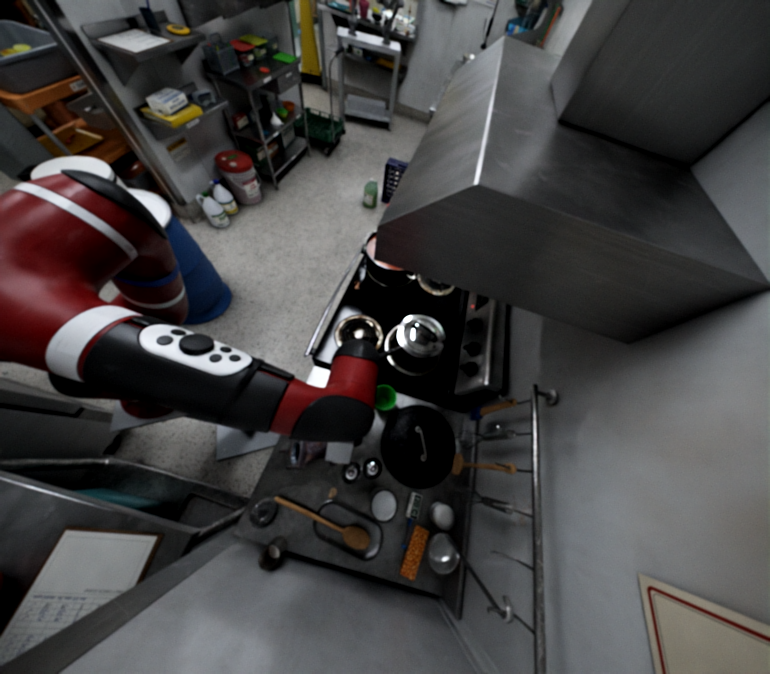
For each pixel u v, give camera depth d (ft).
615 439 1.178
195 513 3.682
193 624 1.189
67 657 0.888
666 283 0.918
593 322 1.189
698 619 0.747
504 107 1.182
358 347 1.362
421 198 0.961
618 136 1.220
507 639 1.403
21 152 4.470
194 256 4.811
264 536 2.099
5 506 1.922
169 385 0.803
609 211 0.870
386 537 2.245
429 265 1.153
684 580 0.814
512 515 1.683
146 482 3.752
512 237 0.923
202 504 3.744
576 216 0.812
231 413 0.868
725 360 0.890
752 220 0.943
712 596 0.747
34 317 0.725
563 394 1.588
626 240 0.824
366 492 2.381
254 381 0.889
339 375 1.180
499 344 2.424
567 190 0.889
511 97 1.273
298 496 2.271
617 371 1.279
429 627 1.751
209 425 4.915
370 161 10.555
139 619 1.128
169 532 2.018
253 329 6.033
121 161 6.762
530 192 0.832
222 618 1.276
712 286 0.881
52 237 0.816
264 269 6.929
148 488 3.723
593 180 0.970
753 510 0.725
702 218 0.986
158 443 4.631
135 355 0.780
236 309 6.202
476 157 0.912
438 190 0.920
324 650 1.273
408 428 2.640
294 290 6.779
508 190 0.812
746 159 1.027
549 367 1.804
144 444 4.586
